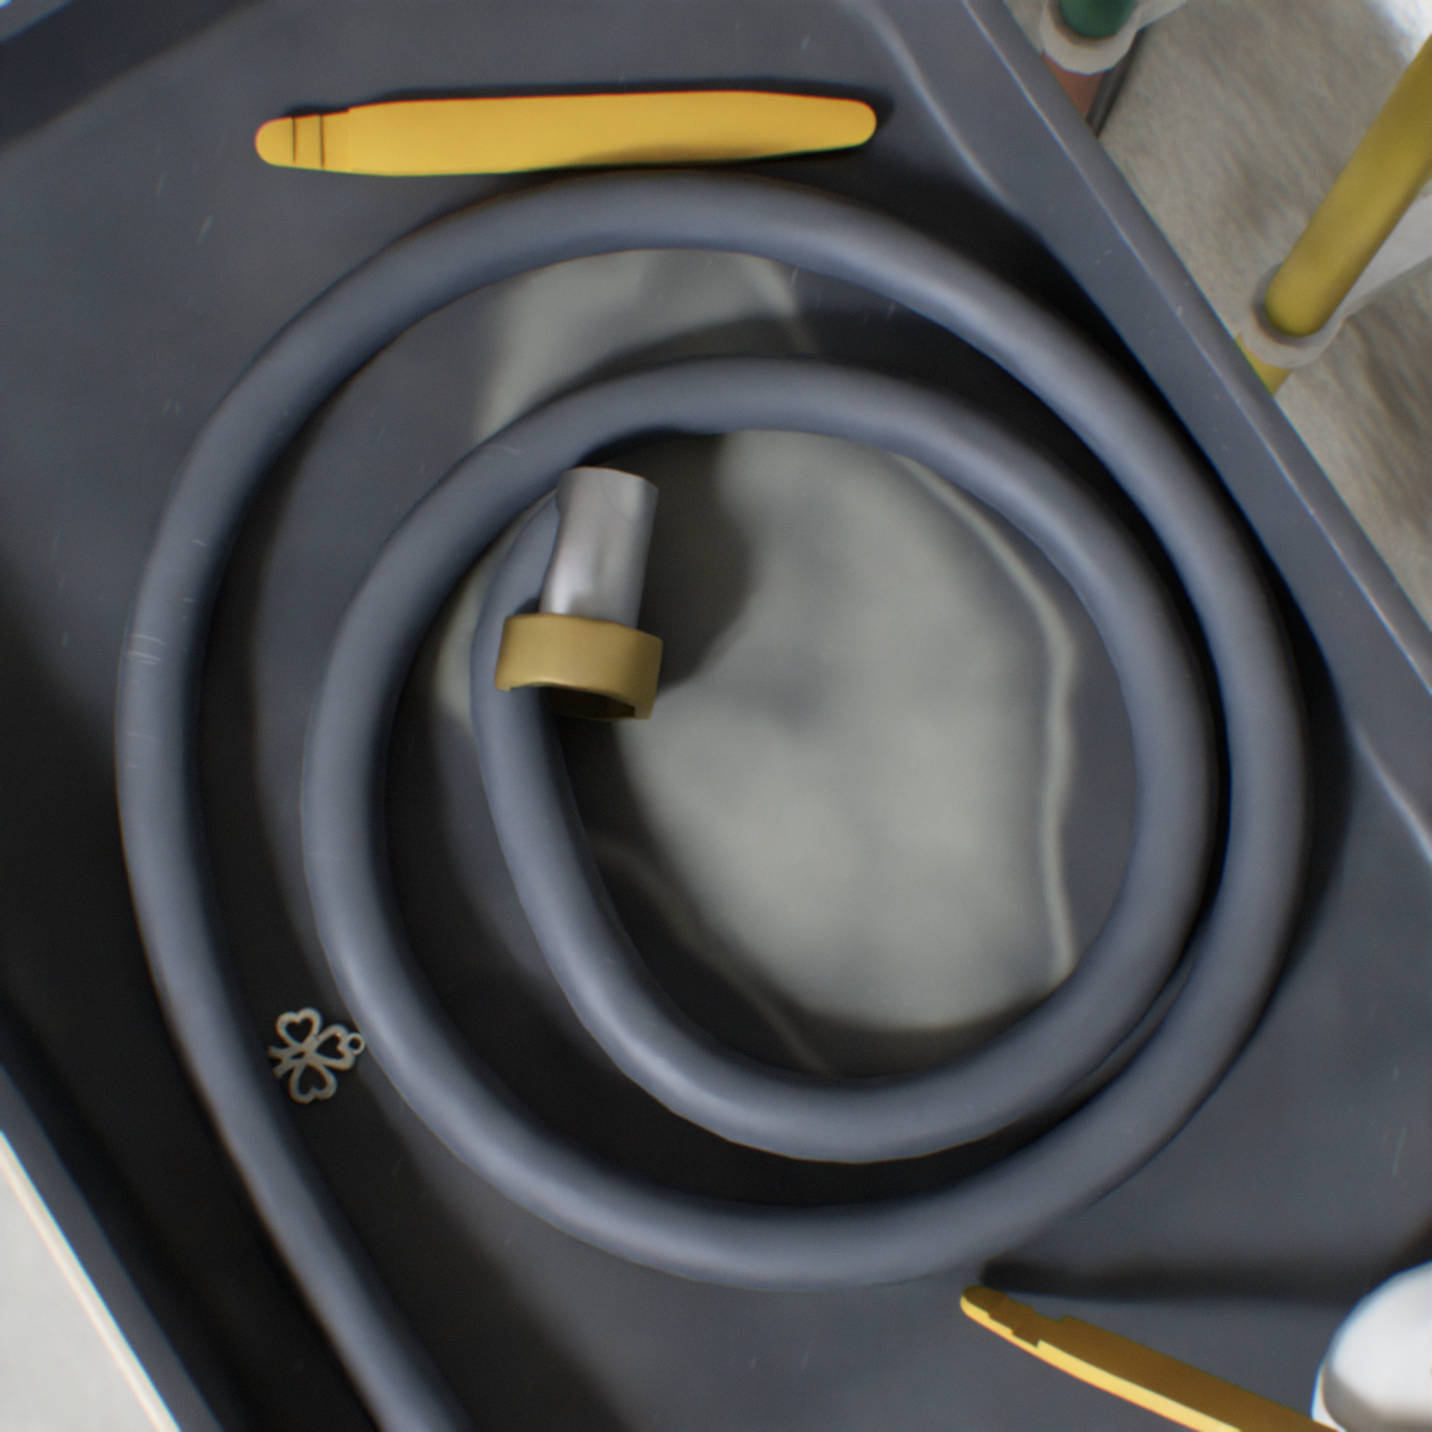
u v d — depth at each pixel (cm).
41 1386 99.4
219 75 69.2
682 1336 64.7
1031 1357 64.9
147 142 68.9
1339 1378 62.9
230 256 68.5
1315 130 81.7
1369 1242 65.6
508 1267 64.8
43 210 68.5
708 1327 64.8
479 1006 65.8
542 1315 64.7
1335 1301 65.4
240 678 66.8
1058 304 68.9
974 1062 64.5
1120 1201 65.6
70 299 68.2
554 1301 64.8
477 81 69.4
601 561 64.8
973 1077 64.3
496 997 65.8
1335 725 67.5
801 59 69.8
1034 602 67.8
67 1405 99.3
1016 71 65.8
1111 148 95.5
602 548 64.9
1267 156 85.4
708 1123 64.3
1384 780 67.2
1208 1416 61.8
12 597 66.9
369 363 68.2
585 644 63.9
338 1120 65.2
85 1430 99.2
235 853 66.2
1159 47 87.9
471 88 69.4
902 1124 64.0
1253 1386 65.0
